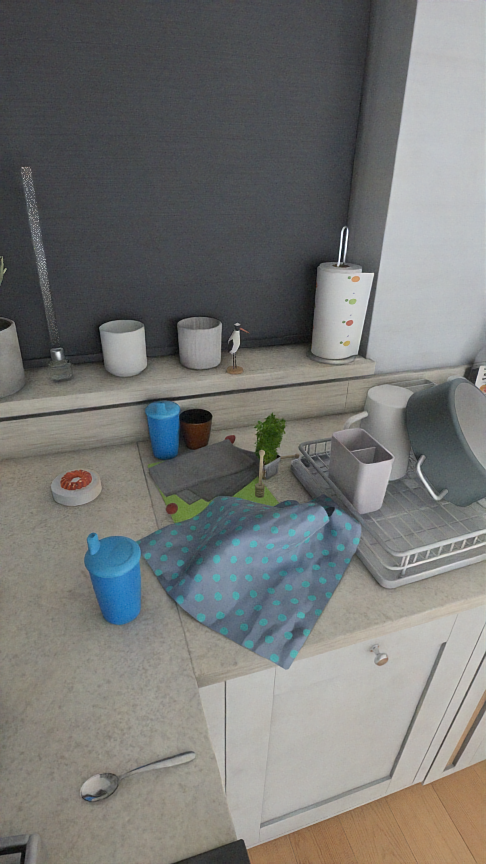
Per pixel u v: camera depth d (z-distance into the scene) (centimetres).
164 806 51.2
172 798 51.9
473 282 127.8
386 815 127.0
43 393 106.6
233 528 81.8
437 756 117.8
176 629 71.5
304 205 119.0
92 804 51.1
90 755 55.6
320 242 125.1
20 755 55.3
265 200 115.6
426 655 90.1
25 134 94.6
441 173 109.8
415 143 104.5
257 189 113.7
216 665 66.4
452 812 127.5
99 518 93.0
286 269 126.0
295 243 123.3
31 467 107.6
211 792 52.6
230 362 124.8
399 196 109.6
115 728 58.5
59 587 77.8
